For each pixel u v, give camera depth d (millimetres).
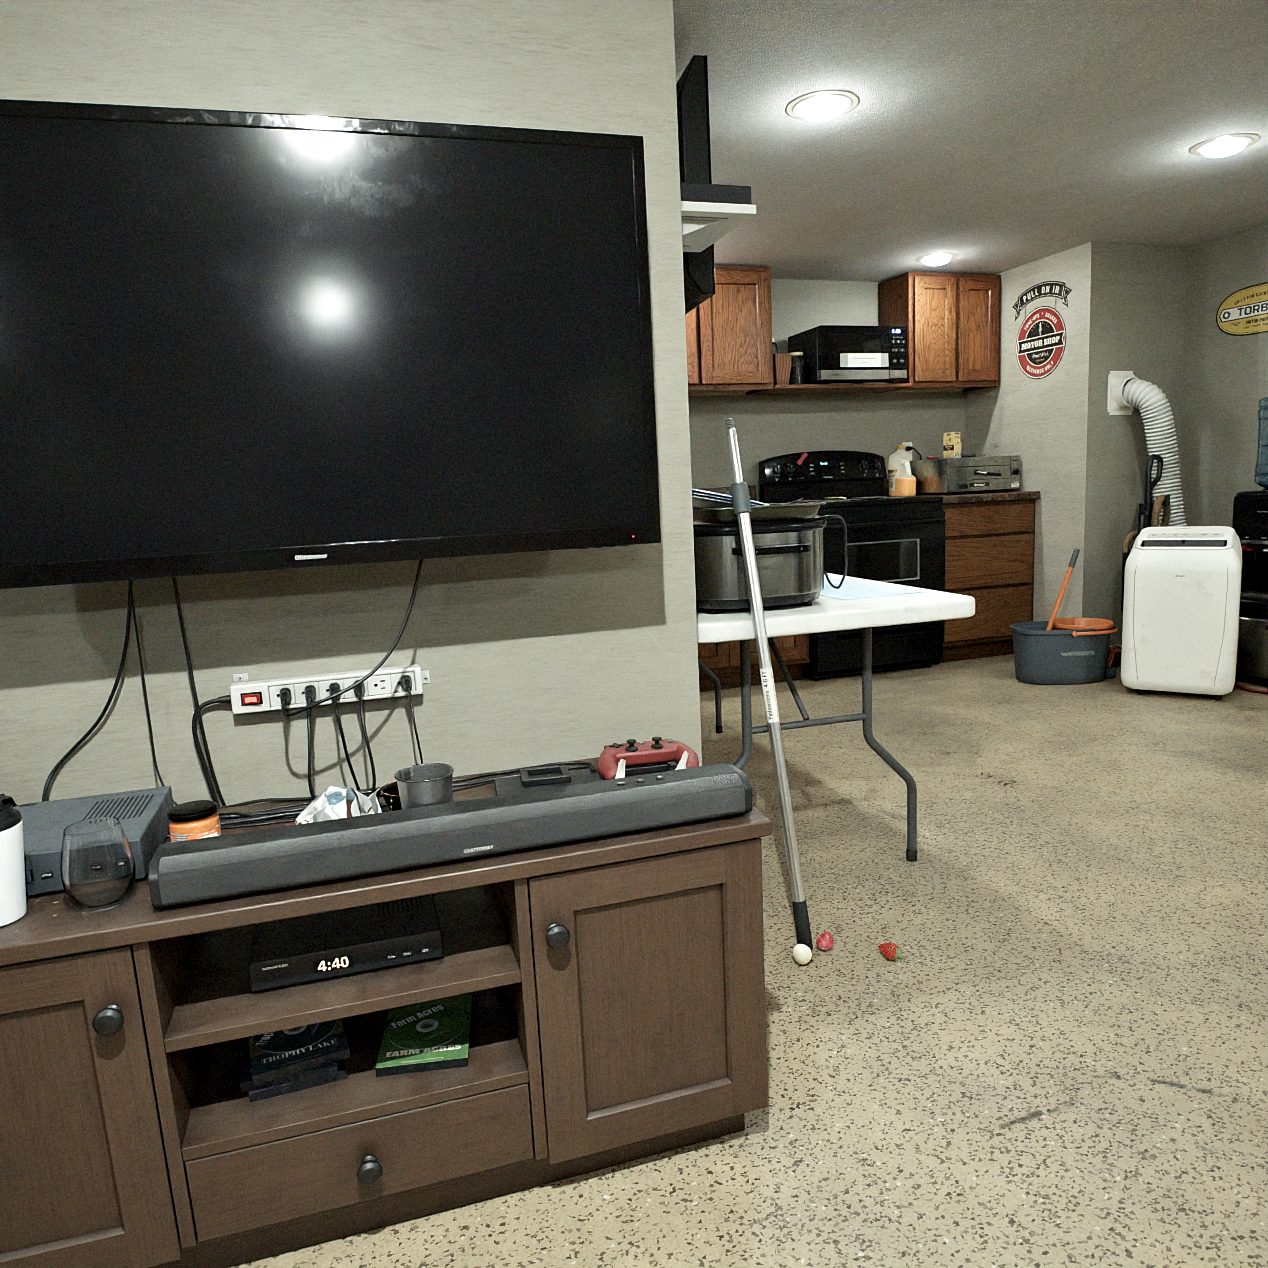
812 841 2638
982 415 5315
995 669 4779
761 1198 1327
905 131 2895
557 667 1725
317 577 1572
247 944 1370
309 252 1314
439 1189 1322
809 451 5182
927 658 4816
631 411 1492
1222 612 3834
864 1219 1278
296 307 1320
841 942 2055
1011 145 3058
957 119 2811
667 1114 1361
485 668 1684
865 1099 1529
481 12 1522
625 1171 1394
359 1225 1293
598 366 1465
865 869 2432
